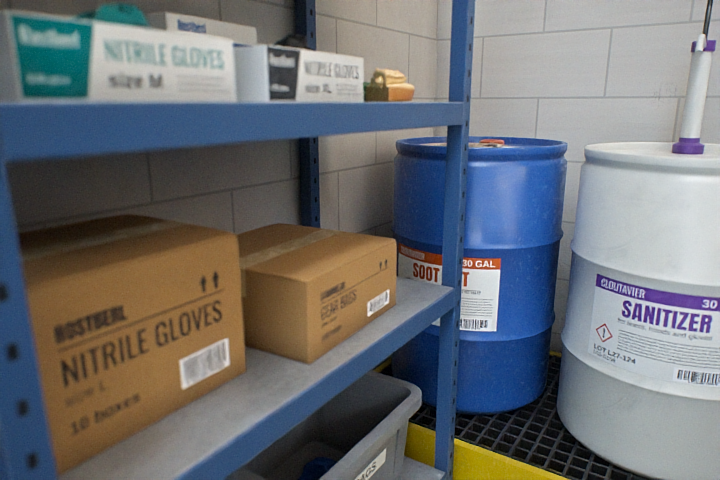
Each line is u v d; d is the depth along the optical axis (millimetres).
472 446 1361
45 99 464
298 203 1392
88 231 766
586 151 1289
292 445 1358
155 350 670
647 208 1117
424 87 1883
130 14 575
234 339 784
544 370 1554
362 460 1008
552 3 1684
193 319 714
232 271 762
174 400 706
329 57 796
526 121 1805
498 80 1828
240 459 667
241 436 663
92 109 450
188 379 721
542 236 1393
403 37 1717
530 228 1366
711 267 1078
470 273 1381
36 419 446
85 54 486
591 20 1635
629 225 1152
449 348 1231
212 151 1132
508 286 1389
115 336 620
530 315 1438
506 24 1774
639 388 1193
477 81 1869
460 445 1366
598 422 1288
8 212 407
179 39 564
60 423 579
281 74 710
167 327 680
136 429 662
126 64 520
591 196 1248
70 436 591
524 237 1365
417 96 1849
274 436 718
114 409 632
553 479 1242
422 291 1165
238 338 791
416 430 1433
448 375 1248
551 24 1699
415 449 1449
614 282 1200
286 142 1321
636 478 1253
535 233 1377
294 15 1283
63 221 889
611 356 1232
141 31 528
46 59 460
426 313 1076
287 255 934
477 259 1368
